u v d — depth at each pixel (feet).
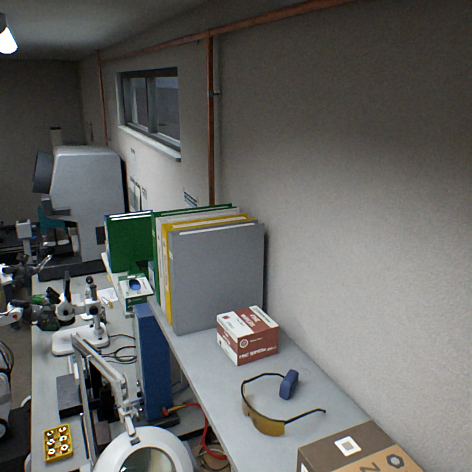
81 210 10.327
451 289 2.196
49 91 18.118
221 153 4.796
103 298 9.789
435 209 2.223
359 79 2.615
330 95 2.892
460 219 2.094
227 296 3.942
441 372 2.326
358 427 2.541
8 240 13.676
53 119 18.495
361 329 2.913
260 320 3.602
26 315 7.591
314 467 2.275
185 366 3.445
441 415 2.365
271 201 3.859
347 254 2.946
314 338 3.487
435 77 2.120
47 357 7.690
